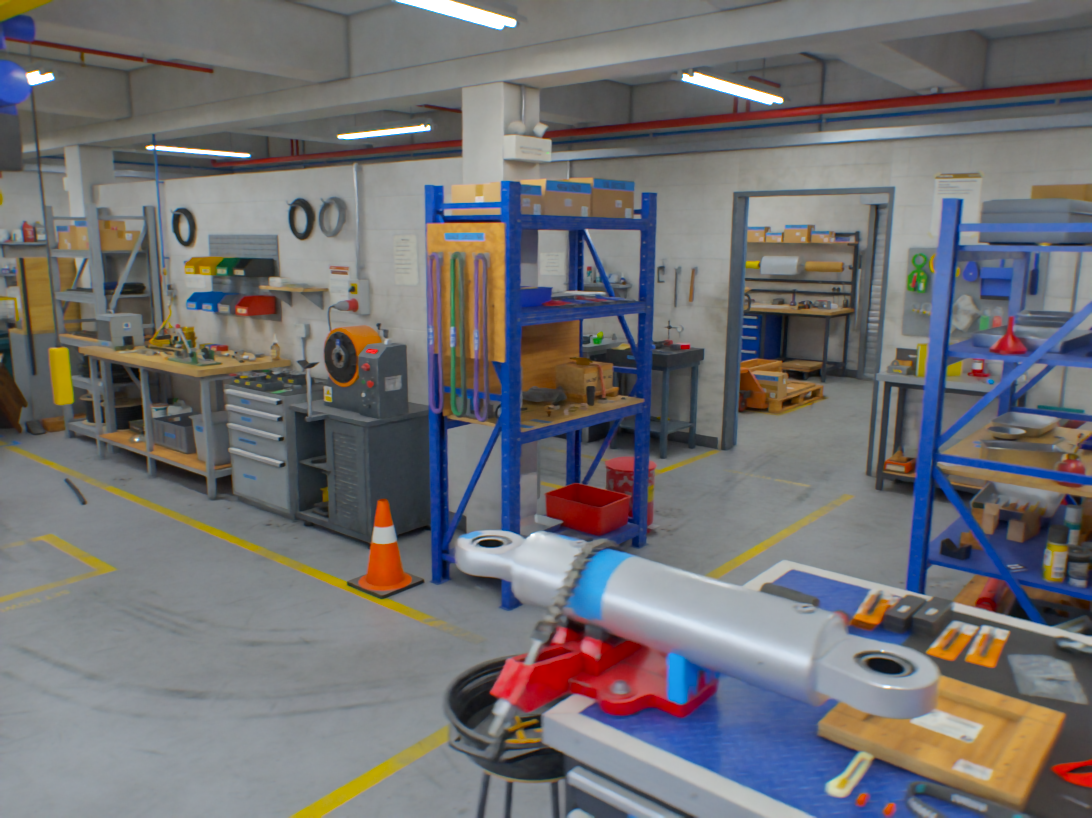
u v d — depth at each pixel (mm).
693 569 4671
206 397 5714
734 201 6941
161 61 5841
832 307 11017
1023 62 5531
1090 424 5582
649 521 5224
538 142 4589
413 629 3932
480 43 4504
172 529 5255
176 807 2695
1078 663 1770
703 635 1486
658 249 7463
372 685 3438
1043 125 5446
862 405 9368
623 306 4559
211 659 3641
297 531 5233
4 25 3367
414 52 4822
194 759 2943
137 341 6798
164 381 7232
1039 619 3032
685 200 7227
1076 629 3311
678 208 7280
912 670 1354
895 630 1910
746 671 1447
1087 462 3322
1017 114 5594
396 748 3014
